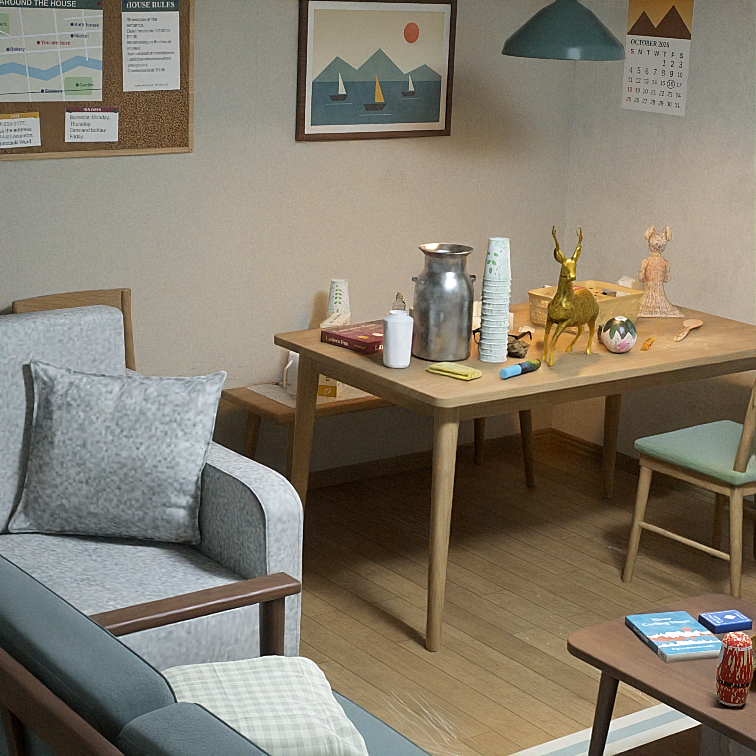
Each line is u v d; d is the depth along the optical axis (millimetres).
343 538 5040
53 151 4651
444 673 4110
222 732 2084
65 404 3764
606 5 5618
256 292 5189
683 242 5460
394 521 5209
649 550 5034
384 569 4796
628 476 5760
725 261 5318
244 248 5124
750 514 5356
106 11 4650
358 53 5191
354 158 5298
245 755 2020
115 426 3742
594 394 4407
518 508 5378
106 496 3752
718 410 5423
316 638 4292
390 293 5515
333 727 2700
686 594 4690
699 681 3148
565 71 5758
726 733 2972
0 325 3762
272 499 3587
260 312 5215
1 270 4650
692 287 5451
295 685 2808
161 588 3560
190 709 2152
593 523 5260
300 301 5299
